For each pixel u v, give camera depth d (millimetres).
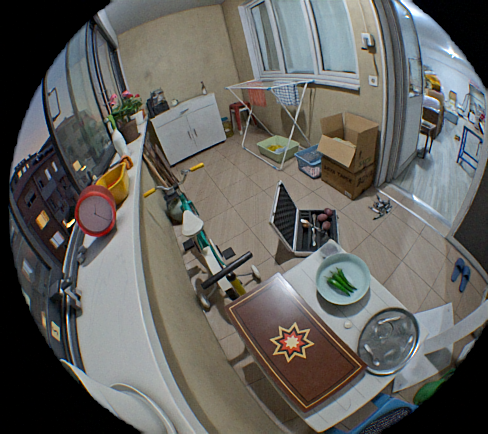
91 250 314
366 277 583
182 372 377
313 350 428
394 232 1231
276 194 1274
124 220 370
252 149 2599
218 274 646
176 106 2383
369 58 961
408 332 402
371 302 541
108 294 226
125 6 579
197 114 2469
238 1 1484
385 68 891
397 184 1590
